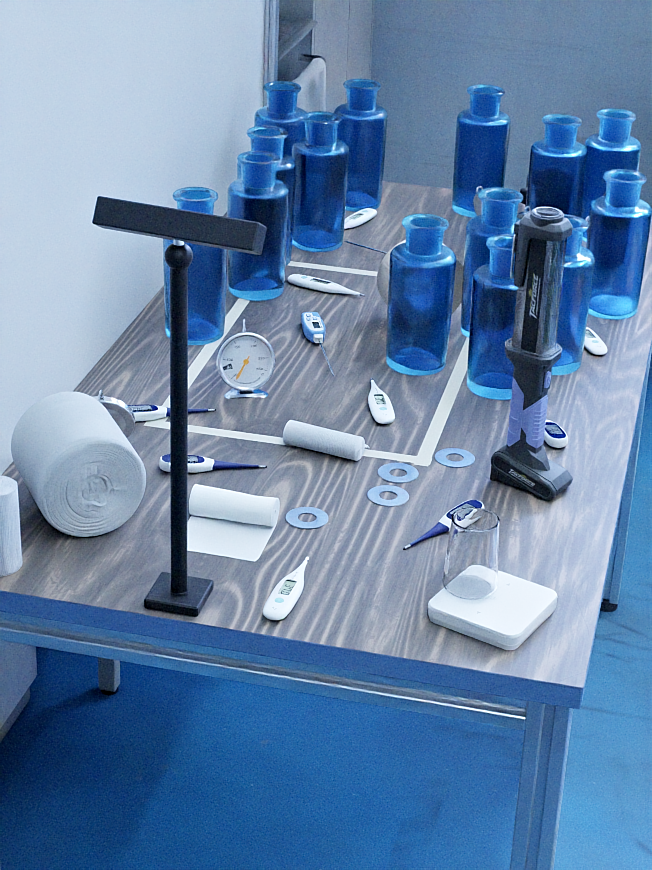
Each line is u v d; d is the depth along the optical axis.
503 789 2.884
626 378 2.459
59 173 2.200
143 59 2.452
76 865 2.687
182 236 1.711
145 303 2.617
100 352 2.449
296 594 1.920
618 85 4.568
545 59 4.585
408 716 3.050
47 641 1.953
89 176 2.307
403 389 2.402
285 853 2.728
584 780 2.912
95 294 2.395
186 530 1.879
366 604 1.926
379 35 4.663
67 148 2.215
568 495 2.158
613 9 4.487
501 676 1.821
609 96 4.586
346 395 2.380
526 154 4.708
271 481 2.162
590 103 4.606
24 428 2.048
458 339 2.555
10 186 2.053
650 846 2.773
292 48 3.747
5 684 2.880
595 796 2.876
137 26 2.408
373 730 3.011
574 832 2.796
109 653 1.940
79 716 3.016
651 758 2.970
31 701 3.049
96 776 2.876
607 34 4.518
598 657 3.229
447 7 4.587
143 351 2.480
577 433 2.305
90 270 2.362
